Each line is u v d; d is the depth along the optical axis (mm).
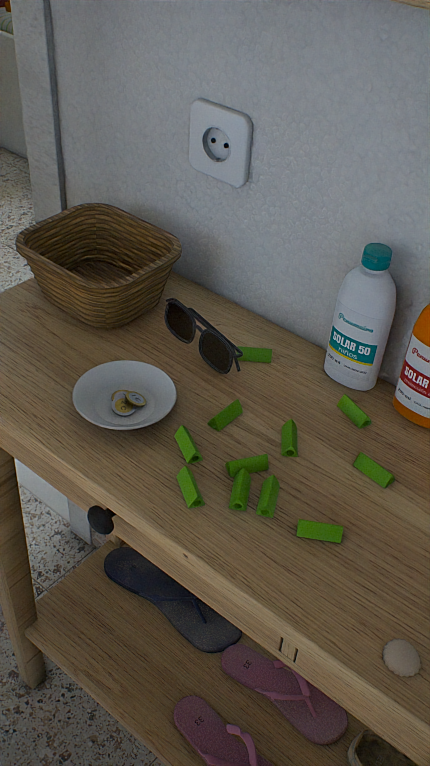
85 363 855
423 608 638
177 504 708
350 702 686
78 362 856
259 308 946
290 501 719
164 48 840
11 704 1360
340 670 598
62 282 874
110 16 868
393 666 591
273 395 833
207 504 710
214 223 924
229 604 743
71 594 1311
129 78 896
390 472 755
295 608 631
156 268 871
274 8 728
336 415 814
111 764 1292
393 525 704
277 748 1132
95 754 1303
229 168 851
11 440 892
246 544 678
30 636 1248
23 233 908
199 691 1192
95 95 948
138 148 945
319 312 884
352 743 1120
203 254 964
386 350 847
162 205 968
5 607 1222
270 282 912
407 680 588
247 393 833
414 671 590
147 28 841
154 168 944
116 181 1003
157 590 1311
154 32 838
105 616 1282
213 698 1185
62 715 1351
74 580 1332
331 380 858
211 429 787
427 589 653
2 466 997
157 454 755
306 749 1133
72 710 1359
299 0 707
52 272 859
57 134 1025
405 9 648
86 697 1378
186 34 811
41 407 797
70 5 900
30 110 1028
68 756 1298
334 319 817
